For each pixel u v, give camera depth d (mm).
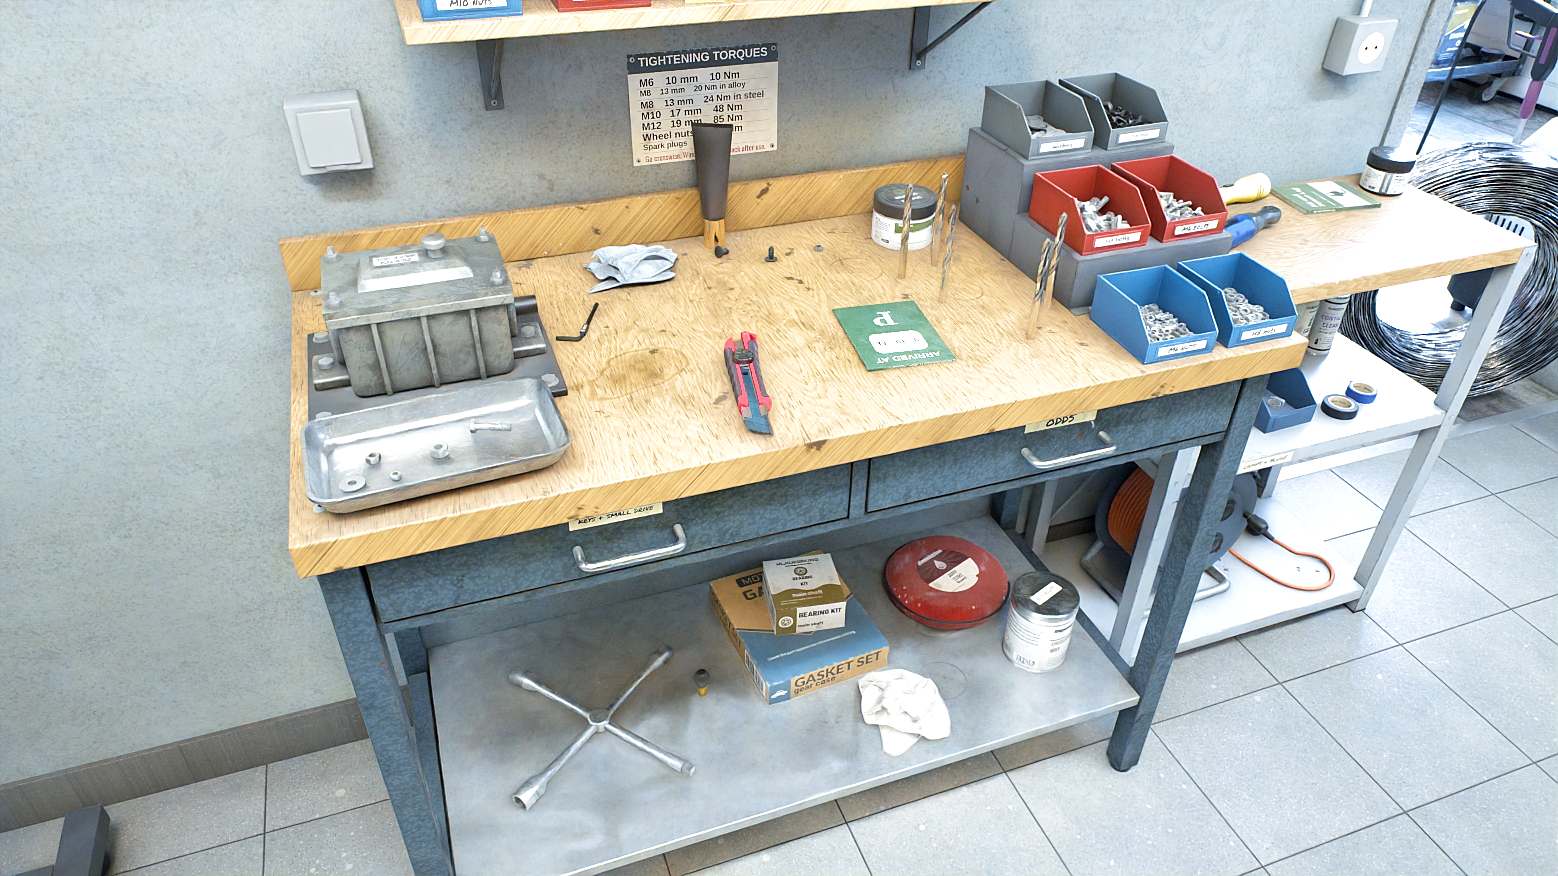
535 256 1443
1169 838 1726
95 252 1274
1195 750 1871
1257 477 2344
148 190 1257
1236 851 1709
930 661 1765
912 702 1636
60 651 1560
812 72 1467
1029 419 1205
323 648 1727
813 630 1748
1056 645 1714
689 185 1497
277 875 1645
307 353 1217
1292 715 1940
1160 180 1463
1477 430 2706
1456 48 4767
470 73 1310
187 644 1631
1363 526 2387
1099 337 1298
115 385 1371
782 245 1495
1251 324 1270
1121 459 1357
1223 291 1377
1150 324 1301
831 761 1597
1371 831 1744
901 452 1205
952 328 1309
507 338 1161
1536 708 1963
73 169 1217
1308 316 1904
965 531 2040
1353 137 1896
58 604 1517
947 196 1625
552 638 1792
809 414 1149
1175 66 1675
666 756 1573
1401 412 1863
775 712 1672
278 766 1810
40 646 1544
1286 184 1876
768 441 1106
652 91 1400
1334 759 1861
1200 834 1734
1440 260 1632
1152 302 1352
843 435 1119
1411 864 1696
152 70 1190
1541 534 2375
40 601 1504
